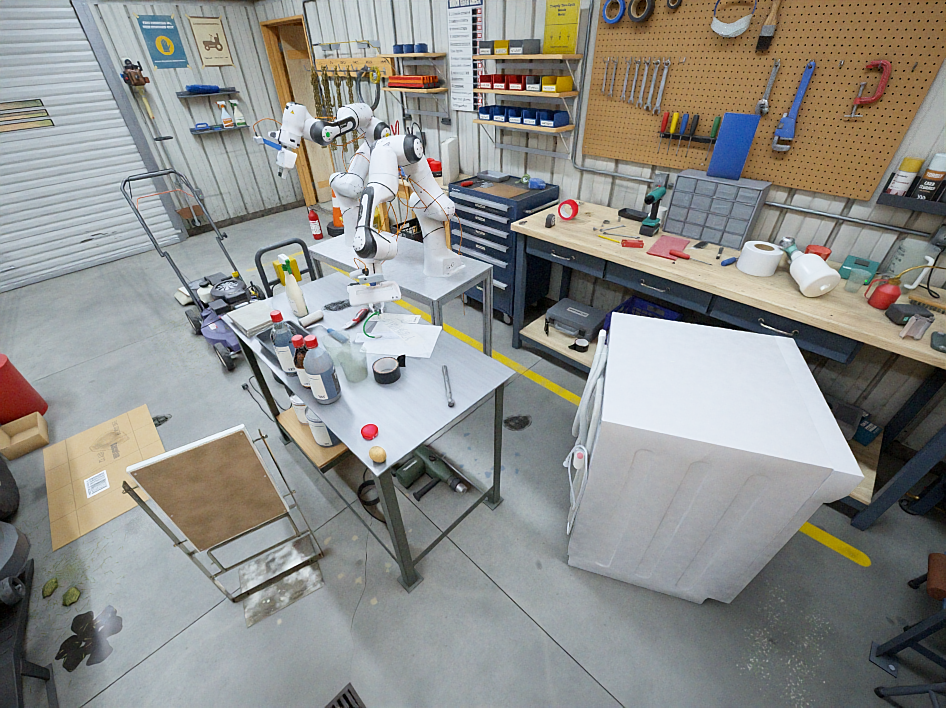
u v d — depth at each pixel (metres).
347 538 1.761
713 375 1.267
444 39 2.820
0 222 3.563
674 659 1.381
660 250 1.969
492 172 2.957
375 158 1.454
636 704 1.286
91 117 3.730
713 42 1.795
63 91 3.528
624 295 2.766
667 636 1.438
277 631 1.474
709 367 1.299
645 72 2.024
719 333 1.451
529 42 2.280
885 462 2.011
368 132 2.068
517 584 1.596
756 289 1.656
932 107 1.446
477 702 1.301
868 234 1.737
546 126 2.387
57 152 3.655
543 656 1.400
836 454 1.013
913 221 1.630
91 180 3.902
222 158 4.689
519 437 2.204
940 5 1.313
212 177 4.696
